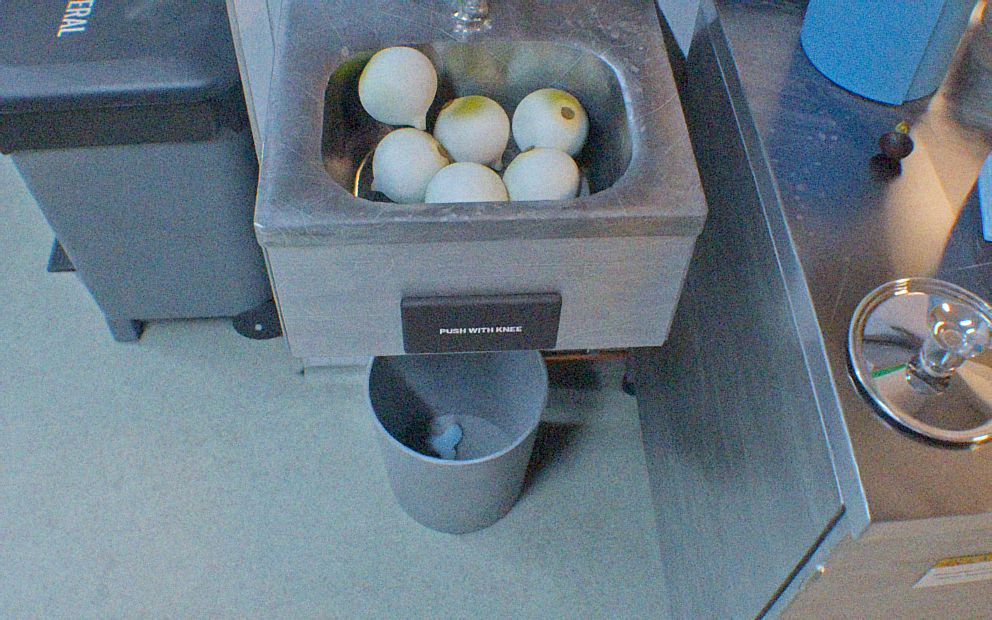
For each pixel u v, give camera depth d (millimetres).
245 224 1620
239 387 1824
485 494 1537
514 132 1146
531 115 1122
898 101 1025
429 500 1553
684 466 1344
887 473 773
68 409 1784
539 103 1124
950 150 994
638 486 1725
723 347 1147
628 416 1808
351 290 1041
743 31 1094
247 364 1854
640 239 1000
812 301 873
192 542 1641
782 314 943
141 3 1414
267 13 1192
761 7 1123
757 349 1022
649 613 1589
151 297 1756
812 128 1004
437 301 1049
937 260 905
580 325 1116
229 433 1767
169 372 1839
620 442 1776
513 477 1552
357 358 1815
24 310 1913
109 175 1478
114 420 1774
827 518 834
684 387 1337
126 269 1681
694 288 1271
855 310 858
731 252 1105
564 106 1120
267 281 1795
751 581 1048
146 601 1575
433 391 1731
